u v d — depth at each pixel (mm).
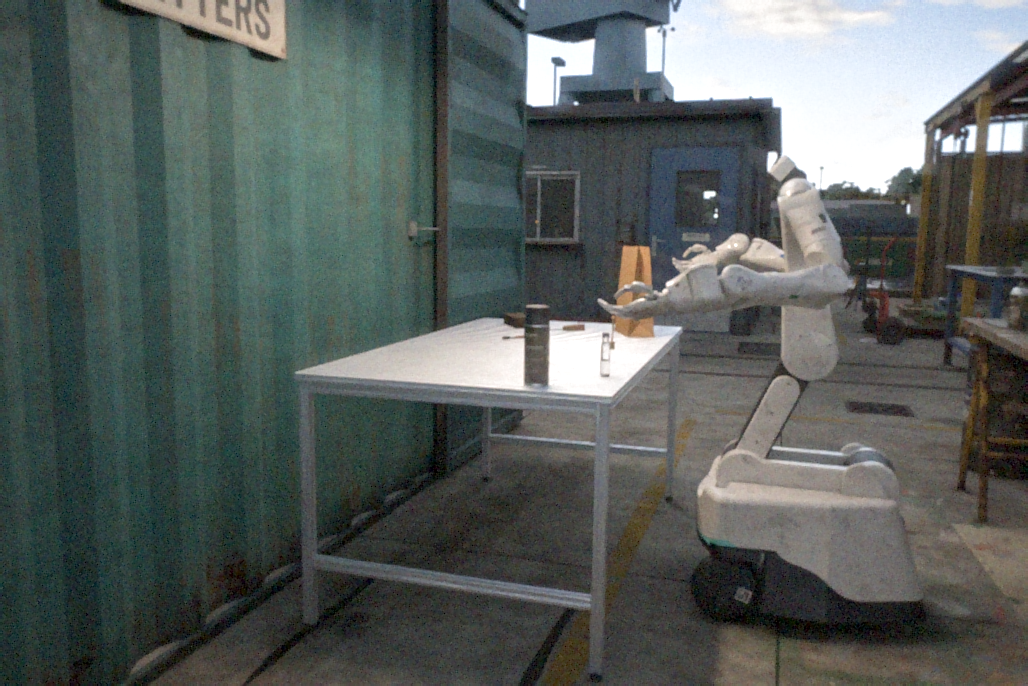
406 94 3325
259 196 2488
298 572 2715
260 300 2520
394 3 3233
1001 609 2507
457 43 3650
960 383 6350
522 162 4587
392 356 2532
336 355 2915
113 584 1969
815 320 2369
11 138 1685
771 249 2935
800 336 2386
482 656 2195
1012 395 3815
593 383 2126
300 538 2746
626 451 3513
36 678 1798
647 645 2267
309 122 2725
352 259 3046
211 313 2306
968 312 8455
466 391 2077
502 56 4178
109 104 1922
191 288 2186
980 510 3291
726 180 9001
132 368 2035
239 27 2294
